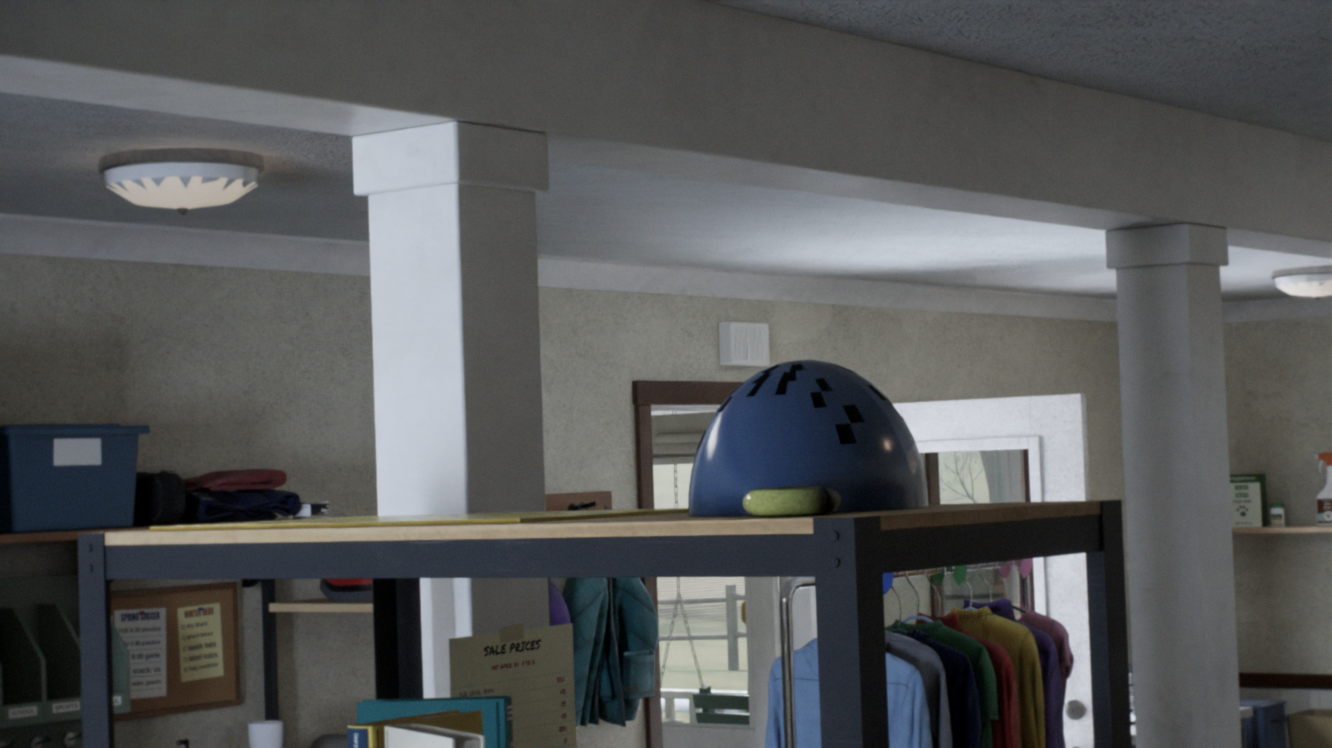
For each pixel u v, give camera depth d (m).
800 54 3.321
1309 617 9.674
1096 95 4.018
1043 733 5.043
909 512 1.959
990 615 5.107
